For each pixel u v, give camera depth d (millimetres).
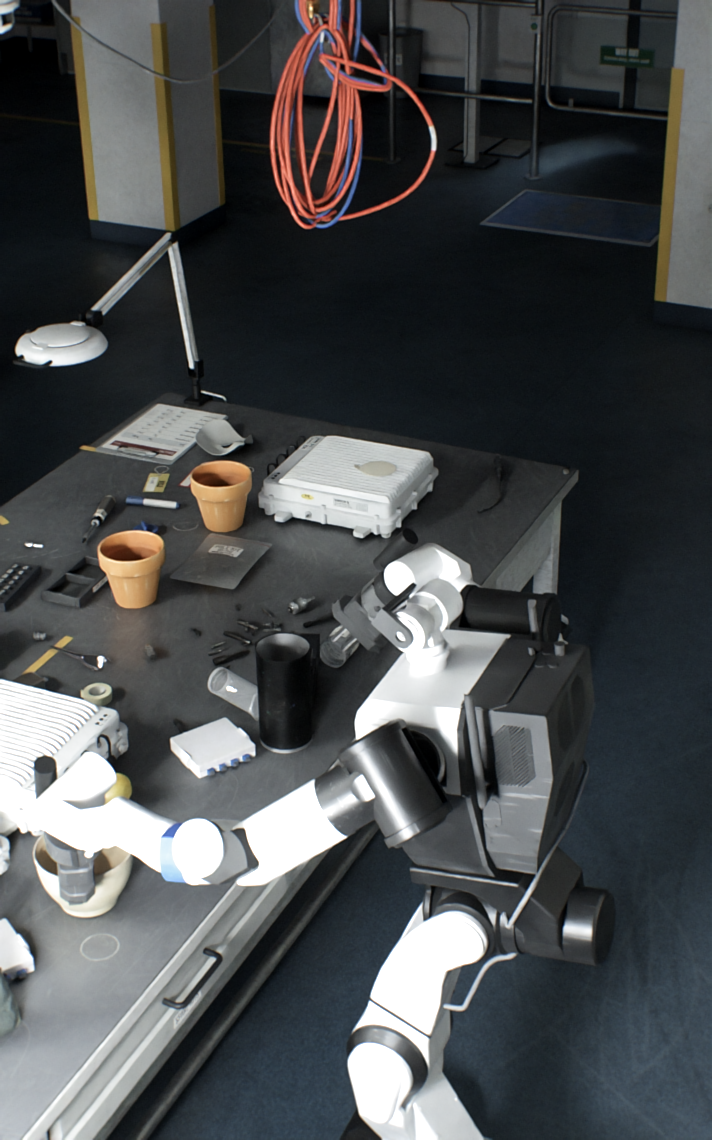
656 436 6270
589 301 7558
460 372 6851
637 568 5385
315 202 2737
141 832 2333
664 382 6723
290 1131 3372
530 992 3706
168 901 2710
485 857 2374
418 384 6747
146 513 3924
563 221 8580
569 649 2378
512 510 3906
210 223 8541
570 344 7102
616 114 8920
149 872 2775
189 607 3537
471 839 2361
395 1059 2666
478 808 2336
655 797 4321
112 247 8352
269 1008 3677
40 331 3864
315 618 3489
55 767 2422
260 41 10937
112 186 8289
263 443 4257
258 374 6868
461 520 3866
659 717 4641
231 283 7852
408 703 2304
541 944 2460
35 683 3234
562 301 7563
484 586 3614
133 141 8115
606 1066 3511
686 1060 3522
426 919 2551
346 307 7542
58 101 11059
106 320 7448
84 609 3538
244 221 8692
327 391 6700
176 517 3904
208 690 3255
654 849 4136
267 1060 3542
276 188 9208
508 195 9018
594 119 10409
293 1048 3571
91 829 2352
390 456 3944
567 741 2317
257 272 7983
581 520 5684
